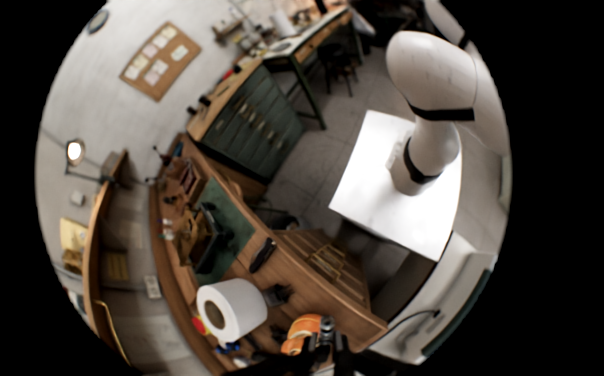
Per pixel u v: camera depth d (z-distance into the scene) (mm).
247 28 887
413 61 68
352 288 300
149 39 439
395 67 96
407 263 377
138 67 516
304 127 1429
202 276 386
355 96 1276
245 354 191
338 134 1260
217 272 358
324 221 1073
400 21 703
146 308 236
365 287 336
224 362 177
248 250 334
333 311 179
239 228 371
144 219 678
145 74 591
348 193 395
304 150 1410
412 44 56
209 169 566
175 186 750
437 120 89
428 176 178
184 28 572
